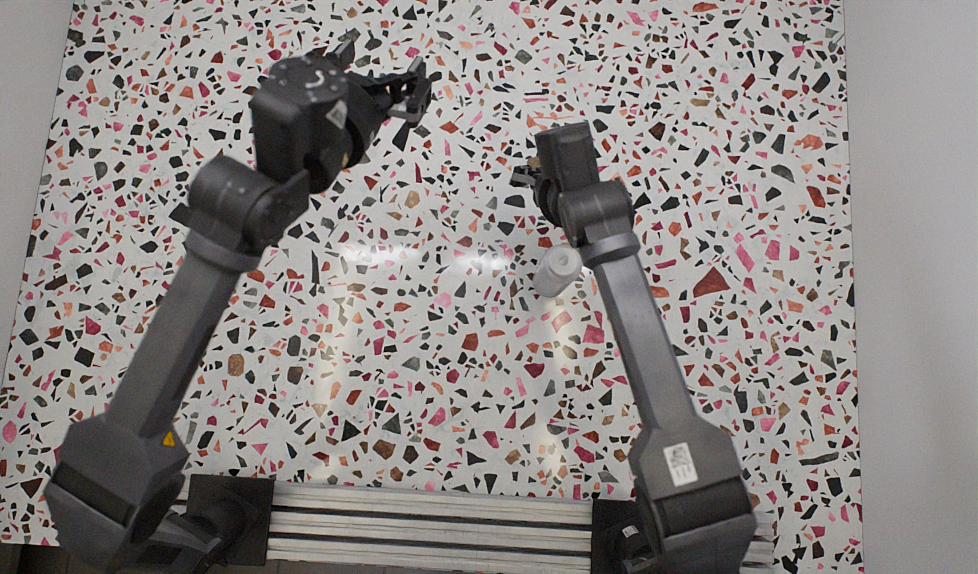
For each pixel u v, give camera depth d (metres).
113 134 0.927
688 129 0.929
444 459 0.850
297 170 0.423
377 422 0.858
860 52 0.908
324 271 0.893
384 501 0.817
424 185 0.914
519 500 0.814
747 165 0.920
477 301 0.886
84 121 0.930
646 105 0.935
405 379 0.868
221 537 0.713
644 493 0.452
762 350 0.875
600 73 0.944
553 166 0.544
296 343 0.876
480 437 0.855
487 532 0.806
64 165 0.919
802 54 0.949
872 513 0.816
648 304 0.470
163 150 0.923
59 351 0.874
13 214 0.868
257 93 0.383
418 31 0.955
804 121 0.931
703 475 0.437
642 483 0.449
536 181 0.657
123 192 0.912
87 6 0.961
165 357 0.414
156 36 0.953
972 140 0.682
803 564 0.828
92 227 0.903
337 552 0.807
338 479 0.846
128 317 0.882
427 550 0.802
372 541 0.821
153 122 0.930
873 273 0.845
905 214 0.786
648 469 0.438
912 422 0.750
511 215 0.907
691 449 0.440
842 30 0.955
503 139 0.926
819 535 0.834
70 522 0.445
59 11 0.933
